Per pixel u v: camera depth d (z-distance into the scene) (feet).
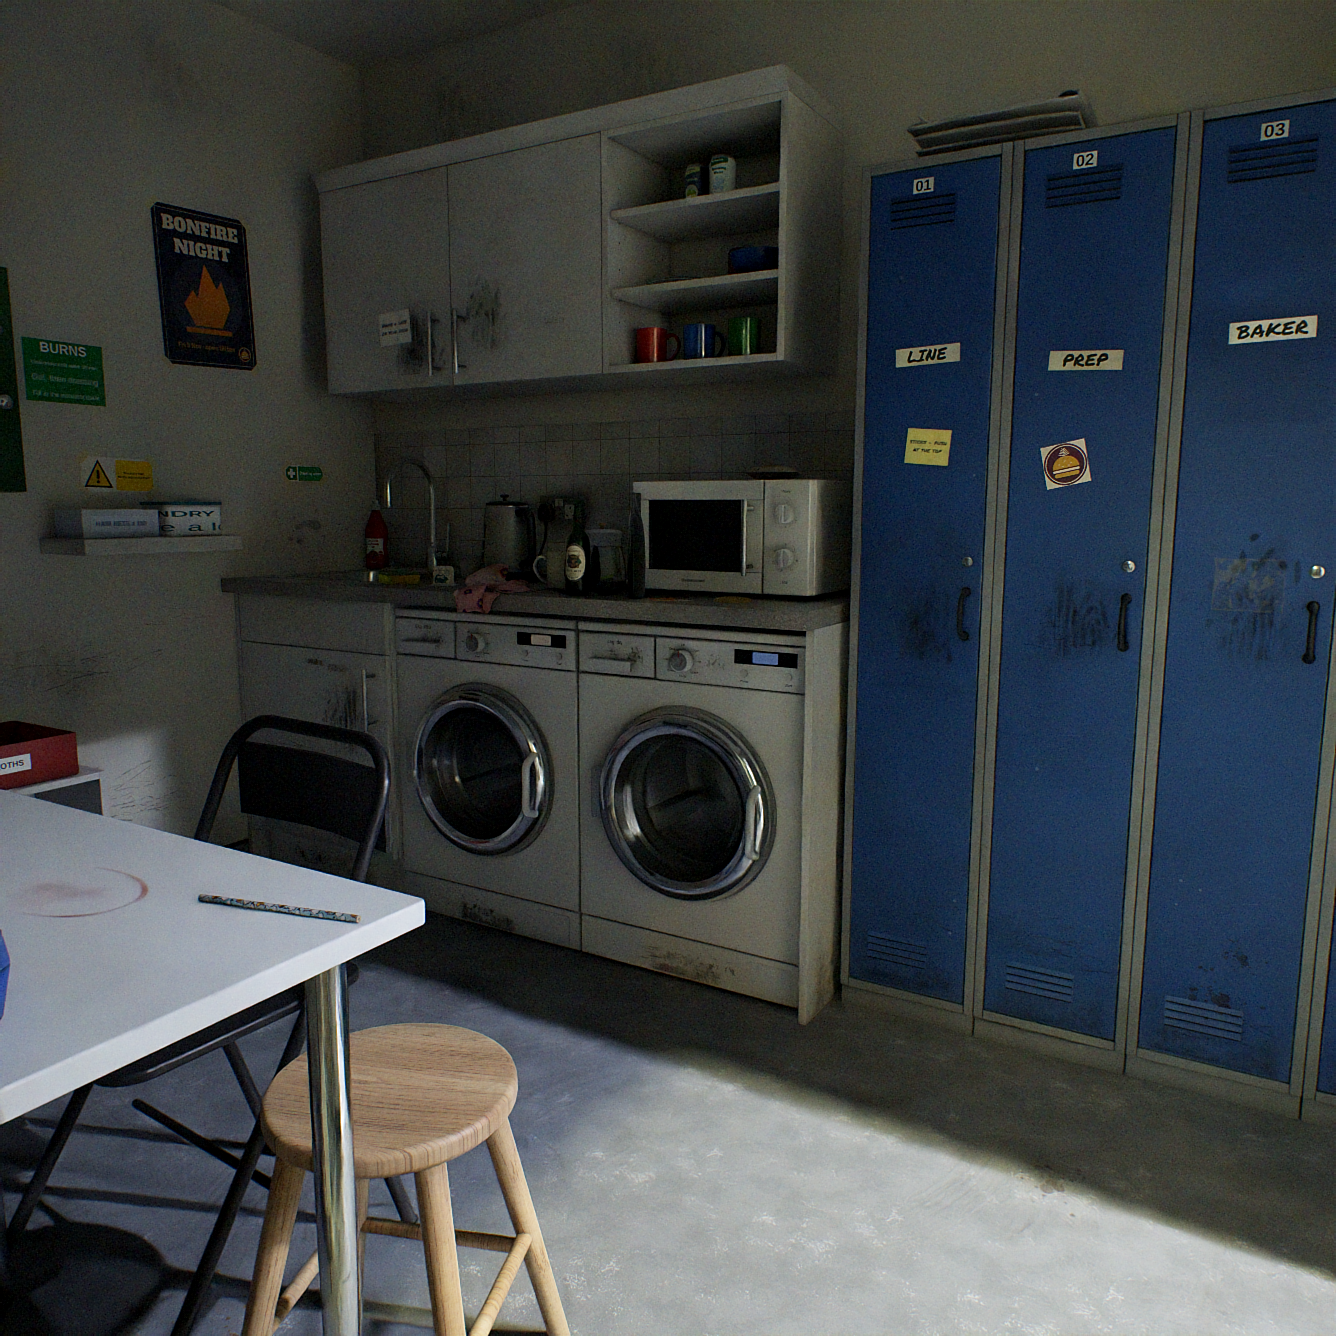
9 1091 2.280
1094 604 6.557
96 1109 6.453
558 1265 5.133
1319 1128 6.274
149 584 9.443
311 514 10.926
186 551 9.005
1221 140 5.905
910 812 7.351
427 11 9.709
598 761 8.288
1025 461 6.662
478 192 9.085
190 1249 5.240
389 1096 3.969
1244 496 6.065
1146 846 6.578
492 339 9.206
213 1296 4.929
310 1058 3.311
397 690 9.336
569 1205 5.574
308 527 10.905
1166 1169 5.884
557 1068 6.932
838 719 7.598
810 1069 6.924
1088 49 7.505
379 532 11.315
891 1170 5.871
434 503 10.913
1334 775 6.009
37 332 8.452
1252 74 7.023
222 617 10.112
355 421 11.333
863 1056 7.088
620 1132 6.224
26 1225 5.413
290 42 10.272
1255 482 6.028
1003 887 7.078
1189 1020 6.567
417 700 9.224
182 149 9.395
